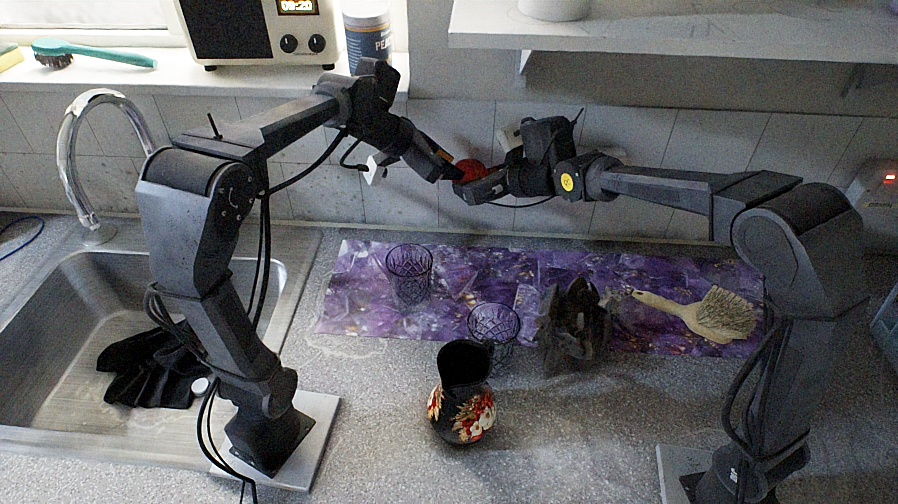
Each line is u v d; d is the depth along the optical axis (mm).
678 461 702
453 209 1036
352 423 763
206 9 827
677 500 664
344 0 943
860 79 787
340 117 650
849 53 550
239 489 693
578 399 789
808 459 564
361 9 828
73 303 1046
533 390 801
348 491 691
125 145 993
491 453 728
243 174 470
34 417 950
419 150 774
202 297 483
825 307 427
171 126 956
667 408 777
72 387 1000
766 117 852
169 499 683
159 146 988
